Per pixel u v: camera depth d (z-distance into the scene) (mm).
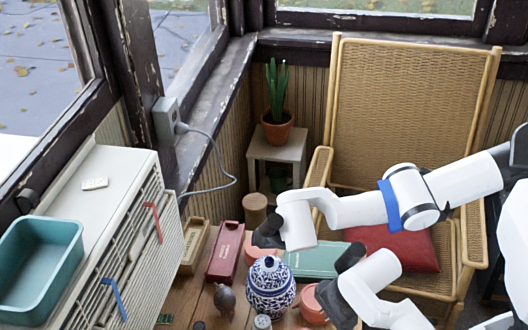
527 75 2095
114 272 953
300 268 1422
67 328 801
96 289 891
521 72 2092
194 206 1765
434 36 2130
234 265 1430
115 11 1099
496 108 2239
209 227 1557
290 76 2337
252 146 2358
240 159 2384
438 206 1093
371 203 1093
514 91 2169
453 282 1805
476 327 1264
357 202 1091
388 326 975
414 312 966
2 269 827
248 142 2518
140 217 1039
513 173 1078
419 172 1141
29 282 835
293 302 1375
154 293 1104
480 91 1819
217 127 1722
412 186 1092
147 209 1059
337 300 1081
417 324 951
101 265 894
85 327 867
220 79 1921
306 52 2225
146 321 1081
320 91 2355
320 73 2297
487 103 1852
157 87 1343
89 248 889
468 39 2099
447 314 1835
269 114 2343
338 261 1075
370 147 2034
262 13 2193
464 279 1695
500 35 2033
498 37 2039
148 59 1271
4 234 838
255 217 2034
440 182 1104
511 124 2270
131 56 1181
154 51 1302
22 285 831
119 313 940
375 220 1098
